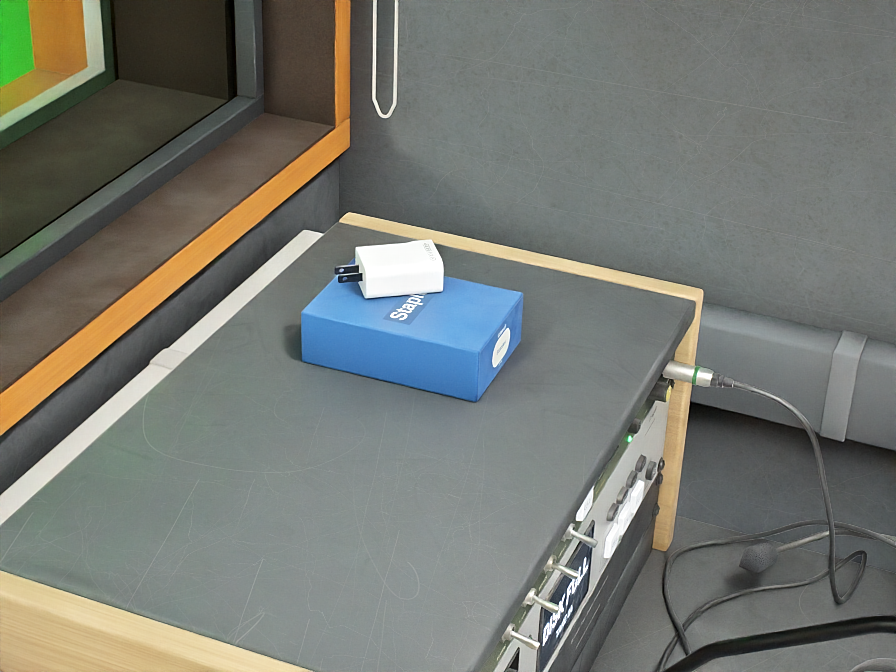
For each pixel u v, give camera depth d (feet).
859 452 4.684
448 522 3.246
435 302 3.745
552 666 3.656
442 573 3.107
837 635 2.480
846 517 4.800
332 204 4.947
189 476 3.350
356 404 3.606
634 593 4.317
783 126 4.325
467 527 3.234
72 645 2.990
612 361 3.802
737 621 4.232
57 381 3.664
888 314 4.454
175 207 4.248
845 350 4.424
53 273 3.918
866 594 4.343
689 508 5.002
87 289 3.856
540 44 4.490
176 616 2.972
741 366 4.554
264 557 3.130
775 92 4.291
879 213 4.332
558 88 4.530
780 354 4.489
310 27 4.620
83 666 3.005
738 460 4.855
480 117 4.666
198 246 4.139
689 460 4.922
